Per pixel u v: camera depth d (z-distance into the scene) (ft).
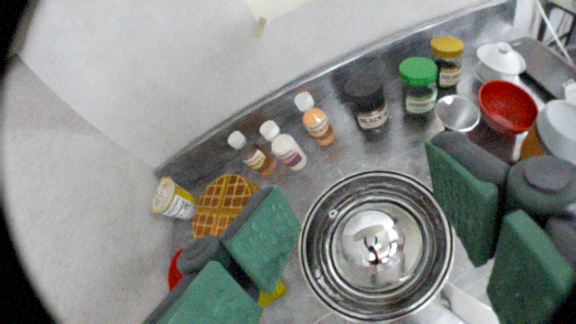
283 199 0.240
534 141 0.424
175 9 0.767
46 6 0.342
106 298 0.599
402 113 1.113
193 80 1.110
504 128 0.609
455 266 0.548
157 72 0.988
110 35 0.703
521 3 0.923
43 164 0.555
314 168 1.167
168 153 1.503
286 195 1.137
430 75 0.778
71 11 0.473
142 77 0.972
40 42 0.444
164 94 1.112
